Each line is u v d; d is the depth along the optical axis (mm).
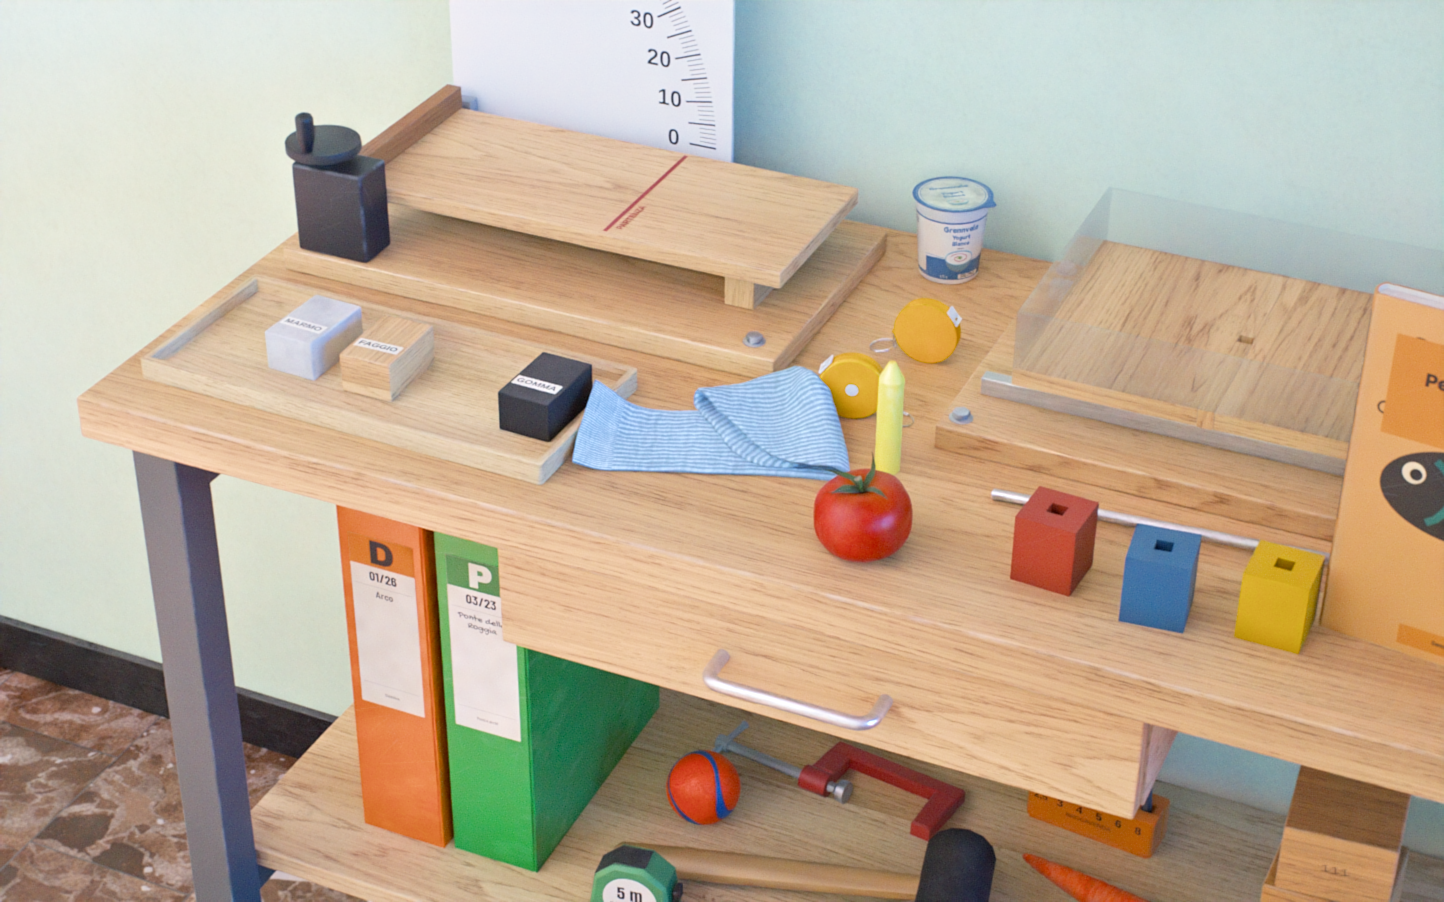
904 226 2079
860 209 2089
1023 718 1615
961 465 1752
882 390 1705
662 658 1723
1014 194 2021
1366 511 1534
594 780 2175
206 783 2028
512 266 1959
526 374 1780
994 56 1967
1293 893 1866
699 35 1986
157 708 2781
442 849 2122
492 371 1847
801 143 2081
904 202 2068
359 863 2106
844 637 1629
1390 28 1823
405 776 2097
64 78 2390
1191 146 1935
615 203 1946
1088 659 1560
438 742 2063
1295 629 1558
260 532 2589
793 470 1738
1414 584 1540
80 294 2526
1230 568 1647
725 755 2233
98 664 2786
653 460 1748
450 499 1715
